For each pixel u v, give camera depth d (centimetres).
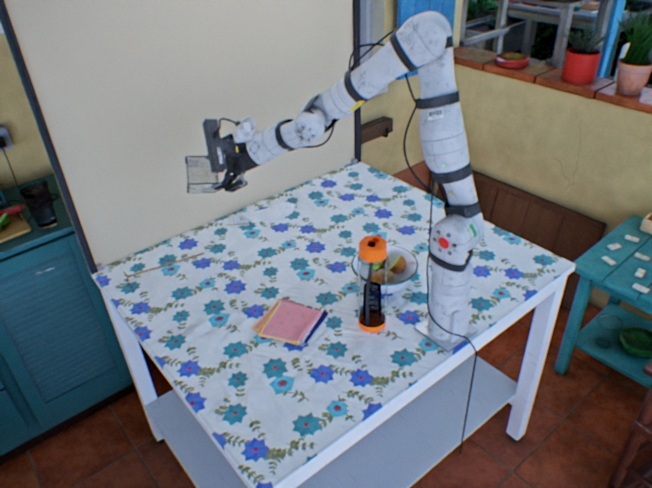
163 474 197.7
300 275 159.1
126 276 158.8
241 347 136.2
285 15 170.5
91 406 219.7
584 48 223.7
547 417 209.8
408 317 142.2
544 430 205.1
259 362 131.7
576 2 234.5
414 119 283.3
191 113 164.5
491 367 201.4
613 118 219.0
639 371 206.1
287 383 125.9
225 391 124.8
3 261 169.8
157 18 146.2
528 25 484.9
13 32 125.0
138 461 202.6
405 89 269.2
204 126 125.1
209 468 172.6
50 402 202.4
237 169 134.8
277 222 183.7
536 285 150.3
